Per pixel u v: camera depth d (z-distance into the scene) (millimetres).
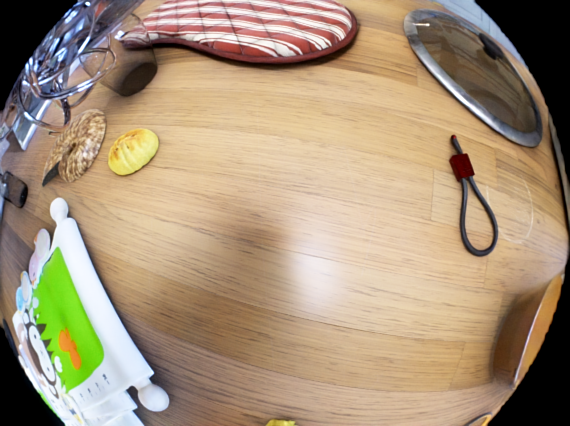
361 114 231
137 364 183
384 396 169
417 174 210
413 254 195
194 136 249
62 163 261
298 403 179
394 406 165
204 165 239
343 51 254
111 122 277
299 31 236
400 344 179
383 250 200
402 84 234
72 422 174
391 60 243
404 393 167
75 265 210
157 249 226
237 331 200
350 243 205
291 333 194
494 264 179
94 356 192
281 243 212
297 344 192
